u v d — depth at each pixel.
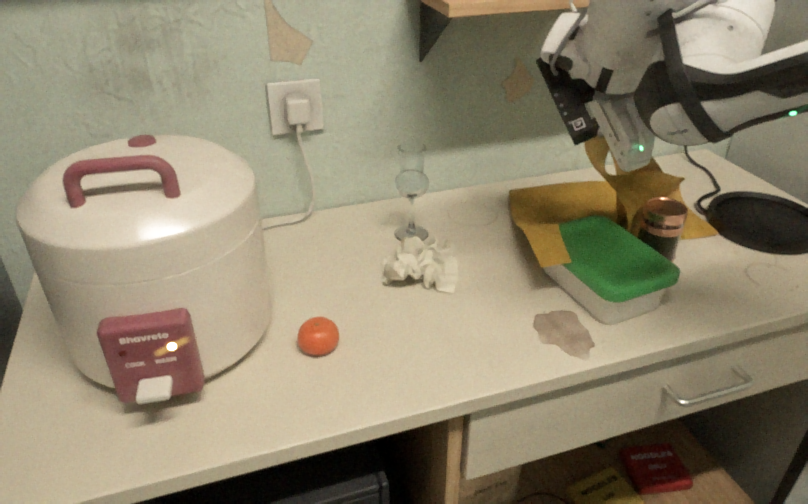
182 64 0.907
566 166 1.236
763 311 0.862
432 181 1.151
